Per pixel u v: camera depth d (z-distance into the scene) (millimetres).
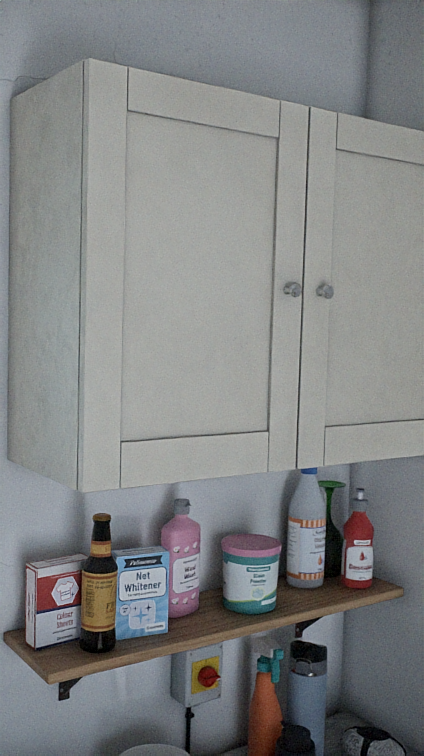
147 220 1218
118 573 1420
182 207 1250
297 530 1721
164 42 1540
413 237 1543
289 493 1810
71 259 1196
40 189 1284
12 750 1485
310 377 1417
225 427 1331
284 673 1847
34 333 1317
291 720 1669
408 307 1551
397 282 1529
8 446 1425
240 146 1302
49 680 1294
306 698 1649
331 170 1405
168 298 1250
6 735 1476
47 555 1492
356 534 1727
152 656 1400
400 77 1754
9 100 1382
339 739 1792
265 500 1773
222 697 1751
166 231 1238
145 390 1240
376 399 1523
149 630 1455
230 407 1334
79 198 1169
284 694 1852
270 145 1335
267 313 1361
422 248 1560
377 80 1809
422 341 1581
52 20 1413
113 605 1380
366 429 1506
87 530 1534
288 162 1350
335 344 1453
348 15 1791
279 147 1338
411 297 1554
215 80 1611
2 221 1393
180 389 1276
